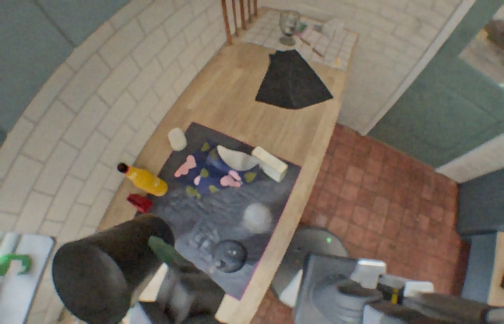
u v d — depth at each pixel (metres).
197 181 0.642
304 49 0.865
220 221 0.596
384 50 0.939
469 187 1.297
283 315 1.199
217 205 0.615
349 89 1.344
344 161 1.613
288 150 0.676
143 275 0.190
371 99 1.312
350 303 0.363
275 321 1.184
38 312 0.367
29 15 0.081
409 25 0.735
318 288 0.538
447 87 0.885
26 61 0.095
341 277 0.520
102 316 0.155
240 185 0.631
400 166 1.572
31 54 0.096
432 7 0.593
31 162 0.314
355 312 0.347
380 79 1.127
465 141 1.093
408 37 0.791
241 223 0.592
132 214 0.609
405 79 1.004
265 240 0.571
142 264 0.195
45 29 0.097
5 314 0.295
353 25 0.909
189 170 0.650
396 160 1.595
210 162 0.630
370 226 1.403
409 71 0.957
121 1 0.147
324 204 1.488
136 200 0.581
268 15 0.989
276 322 1.181
